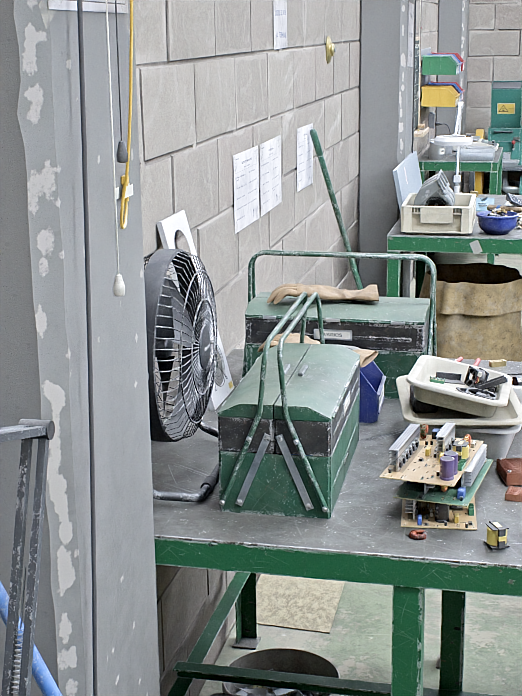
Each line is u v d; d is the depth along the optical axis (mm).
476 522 2101
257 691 3072
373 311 2787
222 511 2169
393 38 5363
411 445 2178
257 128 3545
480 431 2360
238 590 3258
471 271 5263
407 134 5567
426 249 4805
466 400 2341
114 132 1751
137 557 1946
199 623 3177
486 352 4915
